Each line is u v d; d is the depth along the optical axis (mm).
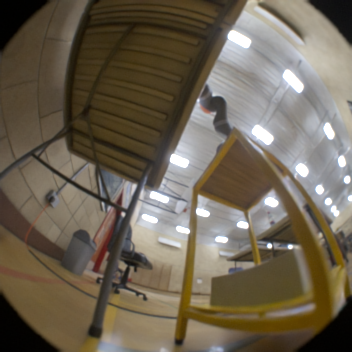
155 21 241
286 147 6393
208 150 7638
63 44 225
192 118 6651
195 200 612
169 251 10727
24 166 346
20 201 330
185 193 4930
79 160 936
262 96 5065
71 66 322
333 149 5084
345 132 3075
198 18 211
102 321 105
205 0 152
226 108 859
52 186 644
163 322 301
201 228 12888
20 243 241
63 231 856
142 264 1141
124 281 1010
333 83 1642
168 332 196
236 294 187
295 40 1566
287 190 158
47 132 467
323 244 1357
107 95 451
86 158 661
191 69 364
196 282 8860
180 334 148
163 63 360
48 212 622
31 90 227
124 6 163
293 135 5830
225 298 203
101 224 2040
